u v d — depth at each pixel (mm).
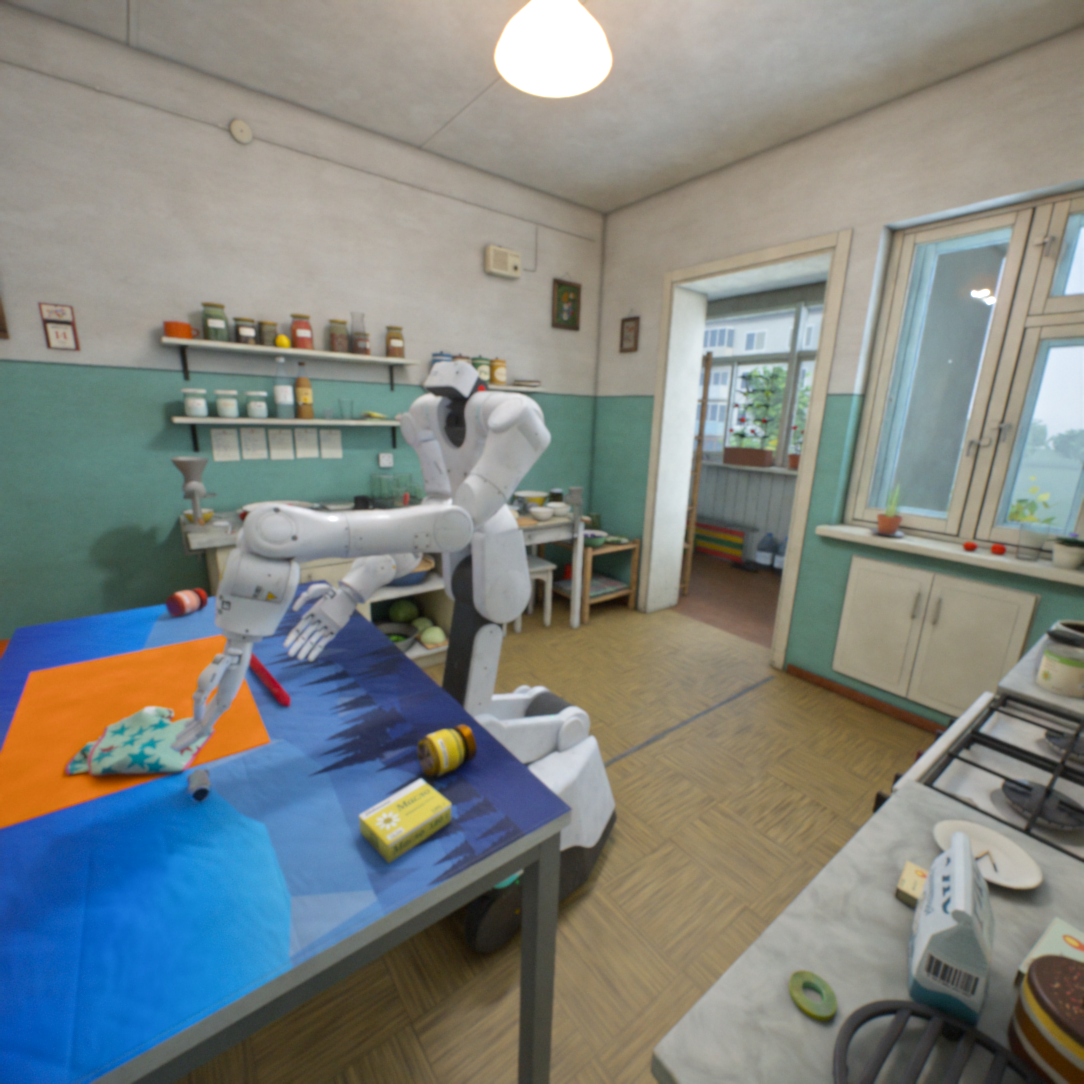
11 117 1874
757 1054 436
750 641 3298
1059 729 987
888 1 1683
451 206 2898
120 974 522
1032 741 946
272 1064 1107
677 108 2302
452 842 695
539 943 798
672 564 3764
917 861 634
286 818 726
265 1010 536
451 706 1014
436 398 1280
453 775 823
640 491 3609
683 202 3055
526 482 3623
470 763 852
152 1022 483
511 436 1014
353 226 2622
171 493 2401
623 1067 1121
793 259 2604
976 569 2179
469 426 1174
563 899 1505
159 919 579
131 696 1010
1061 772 819
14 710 956
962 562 2214
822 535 2664
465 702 1358
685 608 3834
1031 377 2064
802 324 4489
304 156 2434
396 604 3073
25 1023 479
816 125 2400
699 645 3217
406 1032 1172
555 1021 1202
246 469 2565
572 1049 1150
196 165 2208
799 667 2852
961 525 2317
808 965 508
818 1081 419
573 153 2729
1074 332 1950
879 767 2128
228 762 836
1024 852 635
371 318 2768
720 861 1651
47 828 697
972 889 463
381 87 2220
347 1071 1100
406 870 651
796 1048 441
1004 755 903
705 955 1361
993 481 2191
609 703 2537
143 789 772
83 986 511
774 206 2645
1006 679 1100
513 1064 1120
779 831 1779
